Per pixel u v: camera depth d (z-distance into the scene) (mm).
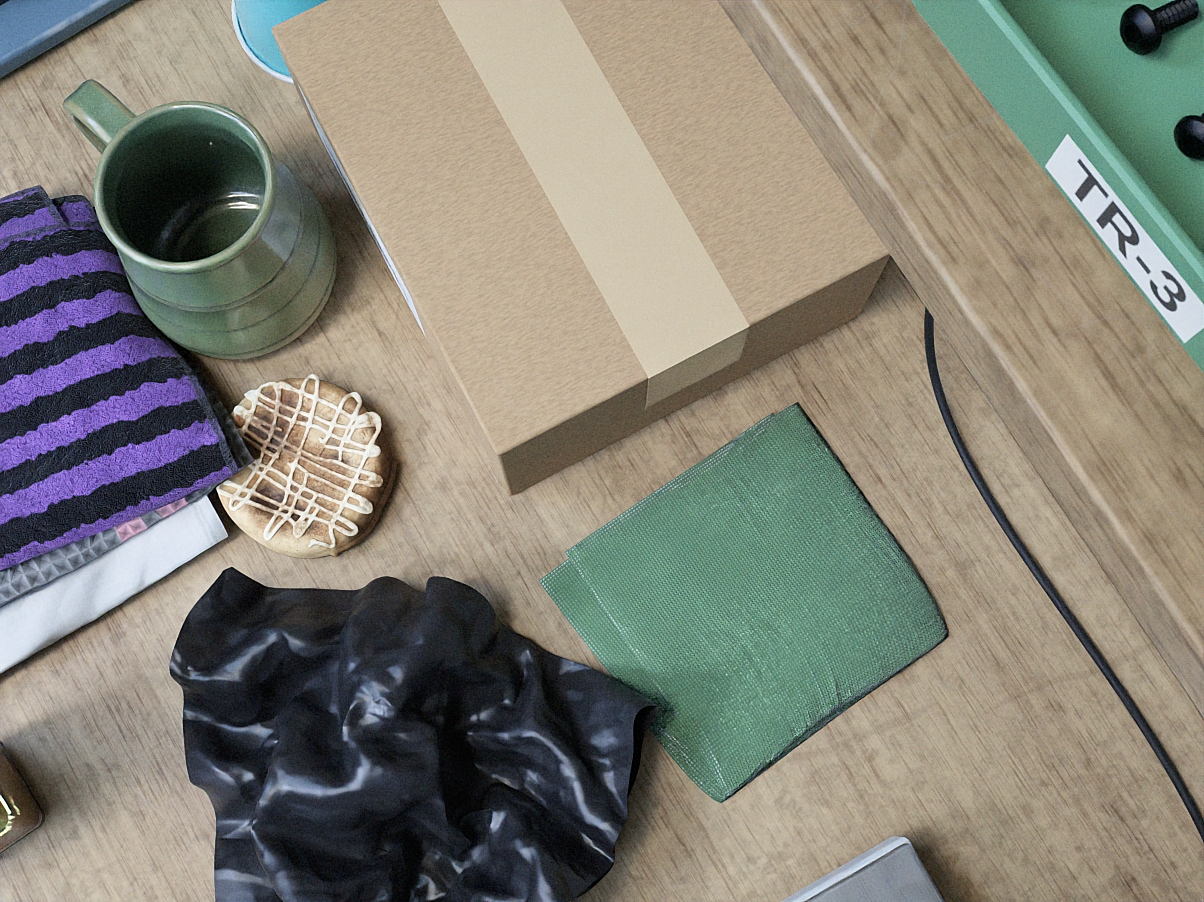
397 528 728
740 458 729
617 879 692
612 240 664
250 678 684
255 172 743
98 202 646
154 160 689
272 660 688
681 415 740
